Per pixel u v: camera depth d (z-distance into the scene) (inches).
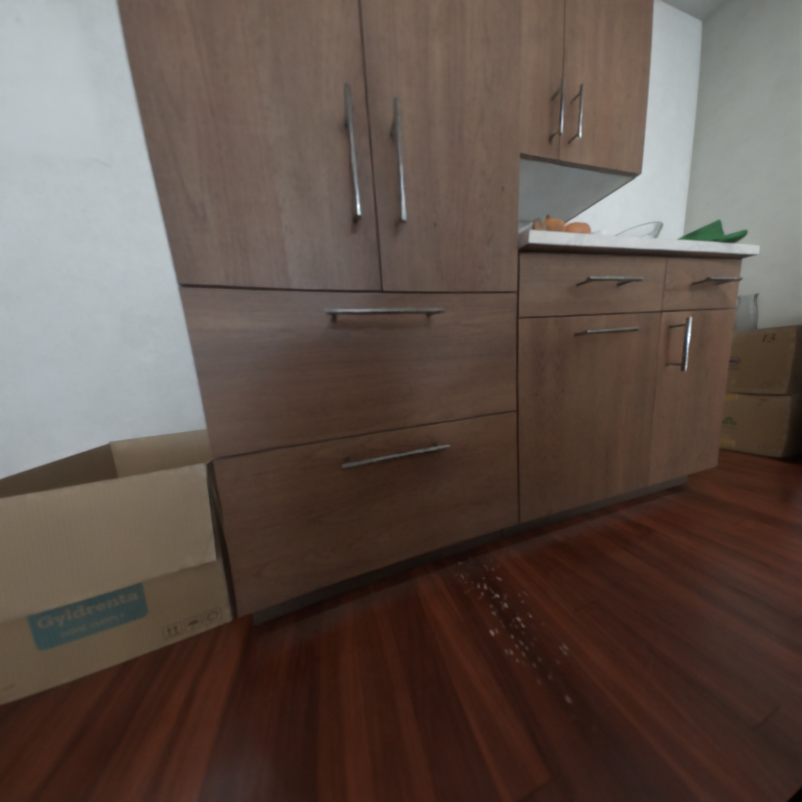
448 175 20.19
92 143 31.55
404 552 22.85
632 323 28.40
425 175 19.63
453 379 22.42
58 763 15.23
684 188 63.12
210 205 15.85
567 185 41.76
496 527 25.86
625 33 37.27
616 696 16.13
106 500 18.93
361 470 20.71
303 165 17.11
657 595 22.28
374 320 19.64
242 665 19.39
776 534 28.25
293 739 15.36
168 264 34.72
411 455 20.10
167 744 15.71
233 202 16.18
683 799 12.24
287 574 19.82
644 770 13.27
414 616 21.67
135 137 32.59
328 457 19.74
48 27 29.51
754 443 47.45
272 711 16.67
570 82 35.48
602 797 12.57
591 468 29.13
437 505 23.39
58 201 31.21
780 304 52.89
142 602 20.50
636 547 27.59
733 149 56.62
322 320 18.47
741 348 47.48
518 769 13.62
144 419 35.77
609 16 36.17
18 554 17.60
